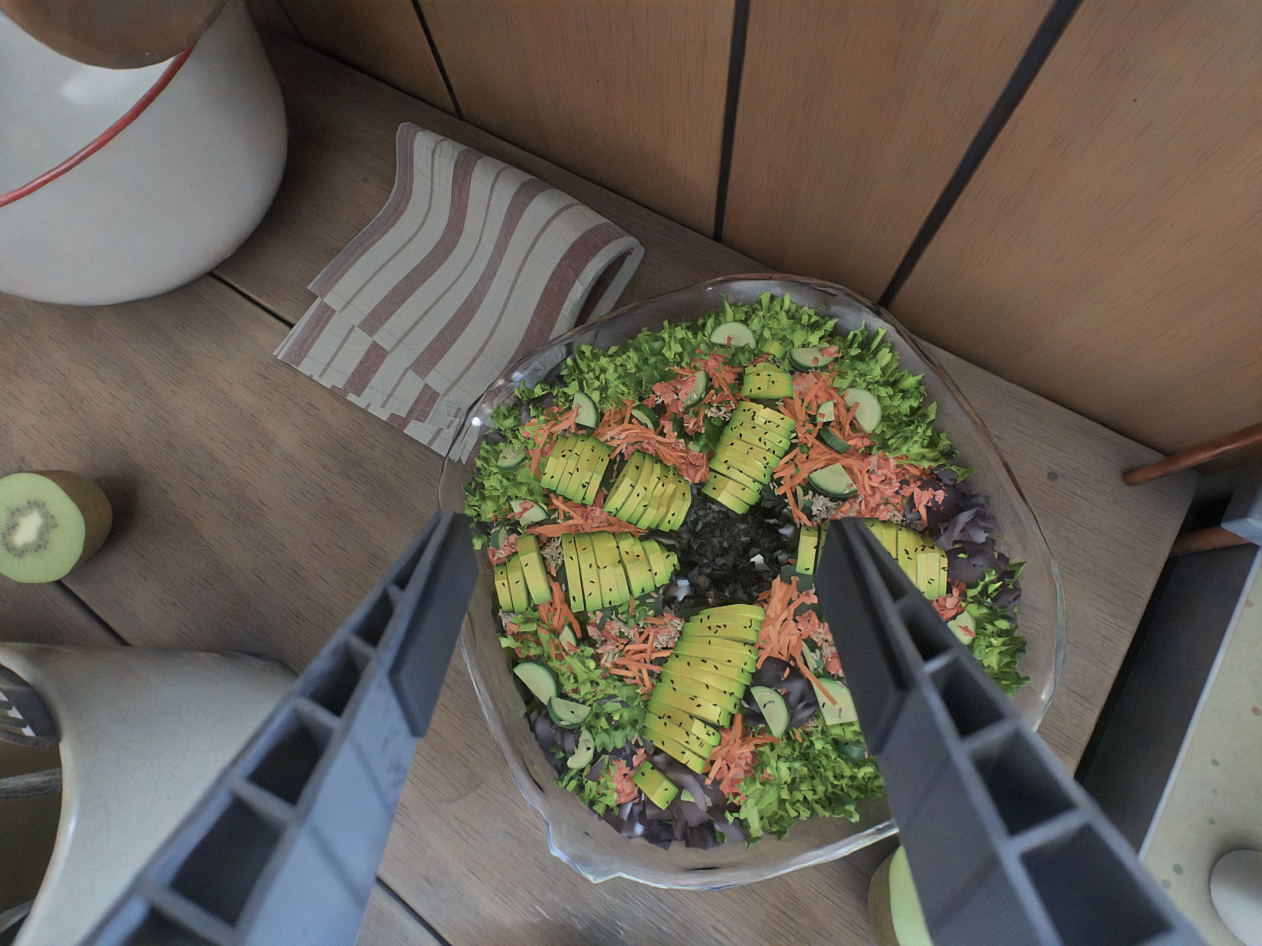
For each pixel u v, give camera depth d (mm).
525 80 330
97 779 165
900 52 204
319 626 293
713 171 305
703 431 248
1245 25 151
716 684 212
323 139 393
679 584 228
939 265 272
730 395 257
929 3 187
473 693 276
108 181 249
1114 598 262
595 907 245
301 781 71
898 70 210
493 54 327
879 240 280
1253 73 158
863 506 233
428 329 333
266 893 51
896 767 74
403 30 356
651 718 217
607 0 255
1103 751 260
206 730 209
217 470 325
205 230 303
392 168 380
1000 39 184
